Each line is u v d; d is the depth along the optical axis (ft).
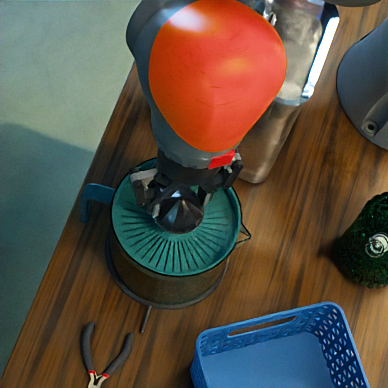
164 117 2.774
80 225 4.115
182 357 3.916
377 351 4.047
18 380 3.780
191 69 2.542
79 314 3.937
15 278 6.515
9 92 7.161
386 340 4.075
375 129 4.498
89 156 7.014
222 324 4.005
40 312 3.917
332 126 4.524
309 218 4.287
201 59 2.524
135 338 3.925
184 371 3.891
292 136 4.468
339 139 4.497
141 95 4.452
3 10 7.485
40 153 6.968
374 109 4.430
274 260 4.170
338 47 4.738
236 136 2.832
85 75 7.321
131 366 3.870
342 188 4.380
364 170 4.440
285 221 4.263
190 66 2.542
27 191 6.818
